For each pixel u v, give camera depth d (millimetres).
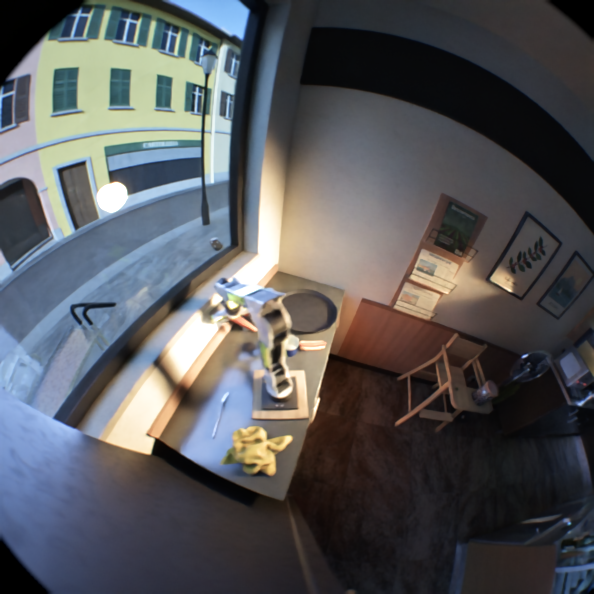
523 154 435
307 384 778
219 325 829
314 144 790
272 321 429
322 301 1169
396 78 438
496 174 591
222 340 851
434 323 1331
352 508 946
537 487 791
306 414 670
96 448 175
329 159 834
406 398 1727
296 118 701
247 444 547
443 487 1046
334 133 729
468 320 1237
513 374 1068
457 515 826
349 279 1316
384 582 469
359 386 1770
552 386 946
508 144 446
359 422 1497
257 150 636
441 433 1451
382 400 1685
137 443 376
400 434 1438
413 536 746
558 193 447
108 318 1622
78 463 96
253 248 993
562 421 918
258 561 132
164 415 499
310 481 1080
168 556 67
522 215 650
